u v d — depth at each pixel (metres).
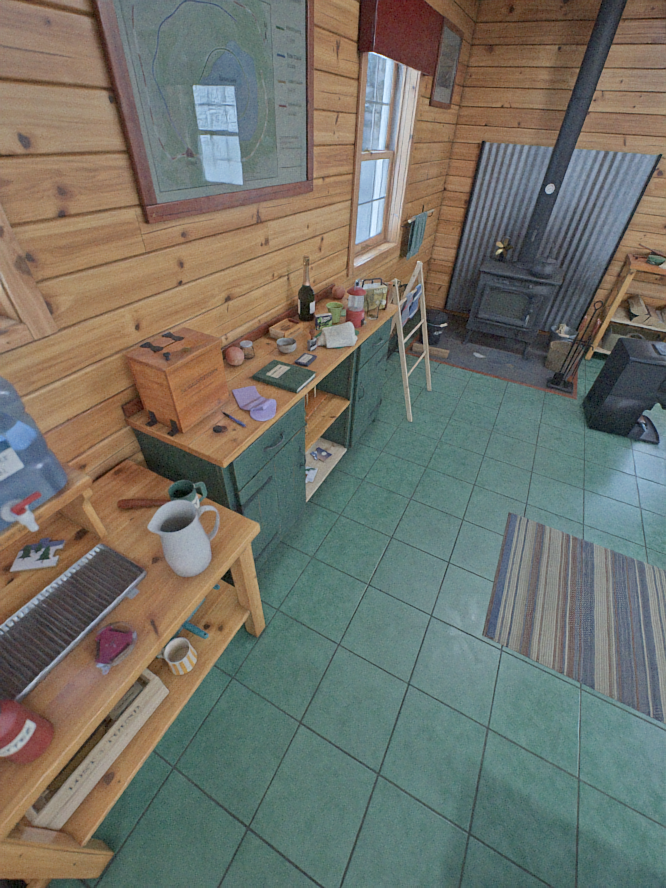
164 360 1.150
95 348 1.159
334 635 1.630
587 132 3.139
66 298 1.037
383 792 1.250
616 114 3.004
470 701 1.462
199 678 1.271
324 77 1.672
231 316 1.658
